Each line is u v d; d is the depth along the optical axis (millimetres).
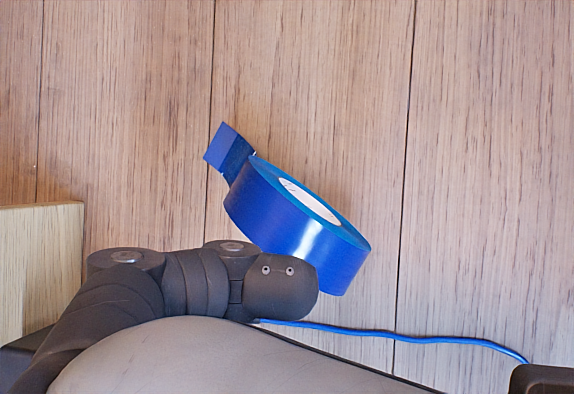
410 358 383
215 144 410
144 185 424
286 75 397
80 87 434
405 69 379
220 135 409
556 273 361
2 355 304
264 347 72
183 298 153
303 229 299
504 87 365
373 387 65
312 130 394
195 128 414
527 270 364
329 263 307
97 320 108
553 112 359
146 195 424
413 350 382
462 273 374
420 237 379
